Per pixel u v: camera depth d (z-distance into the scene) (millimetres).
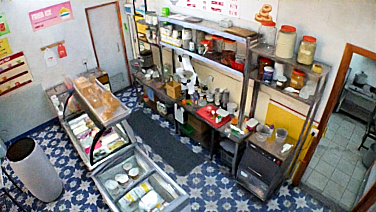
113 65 4826
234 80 3047
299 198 2794
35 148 2394
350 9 1584
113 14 4277
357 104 4319
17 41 3117
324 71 1844
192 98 3530
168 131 4019
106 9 4119
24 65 3366
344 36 1732
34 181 2408
